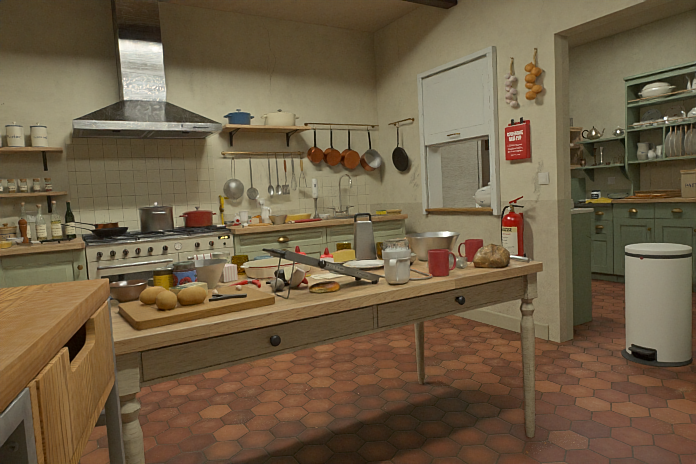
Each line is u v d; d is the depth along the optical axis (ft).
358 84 15.879
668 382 8.519
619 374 8.986
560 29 10.248
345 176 15.755
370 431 7.362
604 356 9.942
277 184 14.301
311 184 15.136
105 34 12.054
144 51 11.708
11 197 11.203
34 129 10.971
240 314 4.638
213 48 13.427
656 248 9.277
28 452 1.475
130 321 4.489
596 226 17.233
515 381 8.930
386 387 8.983
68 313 2.042
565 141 10.737
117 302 5.550
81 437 2.044
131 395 4.128
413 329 12.627
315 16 14.328
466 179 15.737
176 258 11.346
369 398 8.544
